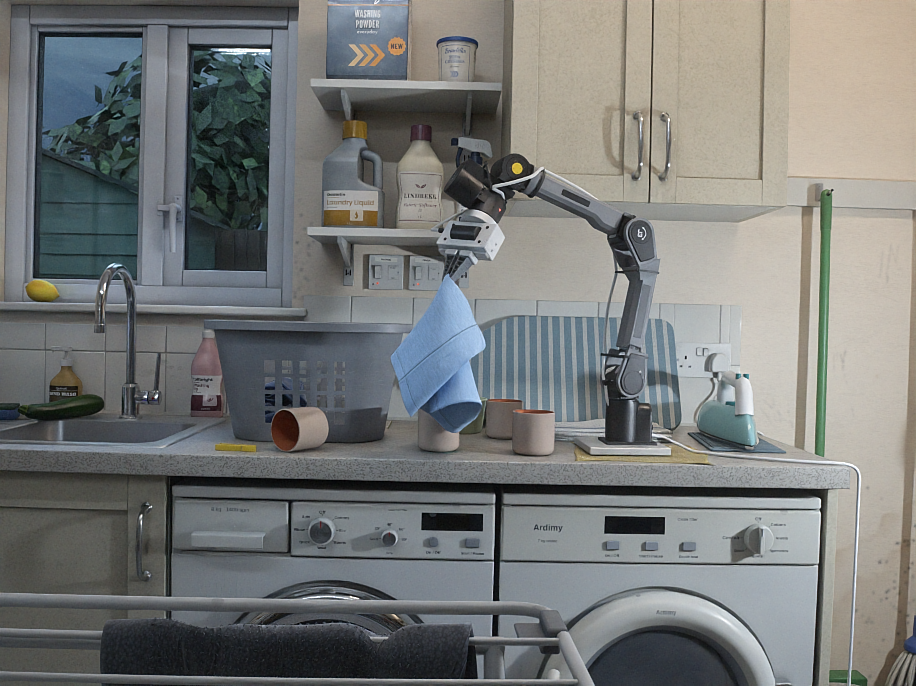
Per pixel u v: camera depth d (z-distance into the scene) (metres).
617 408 1.690
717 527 1.601
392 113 2.157
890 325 2.178
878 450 2.185
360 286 2.166
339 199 1.999
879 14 2.160
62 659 1.606
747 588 1.608
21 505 1.591
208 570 1.600
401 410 2.165
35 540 1.600
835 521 1.603
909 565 2.192
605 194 1.854
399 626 1.561
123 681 0.550
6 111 2.282
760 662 1.567
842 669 2.197
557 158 1.860
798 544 1.603
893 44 2.162
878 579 2.192
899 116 2.166
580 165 1.860
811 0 2.158
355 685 0.556
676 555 1.602
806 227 2.171
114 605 0.696
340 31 1.991
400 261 2.154
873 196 2.152
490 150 2.031
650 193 1.855
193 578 1.601
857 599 2.193
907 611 2.195
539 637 0.654
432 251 2.166
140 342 2.157
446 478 1.556
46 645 0.646
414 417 2.166
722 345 2.157
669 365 2.082
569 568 1.605
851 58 2.162
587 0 1.852
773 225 2.170
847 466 1.572
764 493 1.643
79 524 1.600
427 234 1.938
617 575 1.606
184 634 0.617
